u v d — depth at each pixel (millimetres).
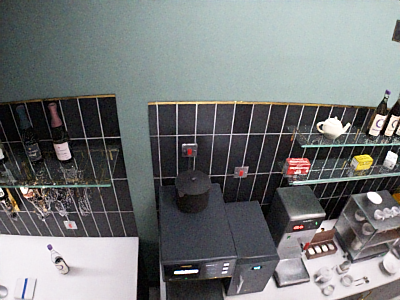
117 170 1473
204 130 1382
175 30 1061
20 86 1096
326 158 1619
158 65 1148
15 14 893
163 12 1007
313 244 1793
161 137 1376
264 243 1368
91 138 1324
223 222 1286
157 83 1200
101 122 1277
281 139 1479
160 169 1506
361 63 1236
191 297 1450
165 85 1211
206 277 1199
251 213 1551
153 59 1128
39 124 1229
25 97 1134
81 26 988
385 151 1662
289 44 1149
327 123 1294
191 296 1456
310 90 1311
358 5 1040
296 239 1540
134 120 1302
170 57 1132
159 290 2375
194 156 1471
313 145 1258
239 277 1343
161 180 1557
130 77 1164
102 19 986
